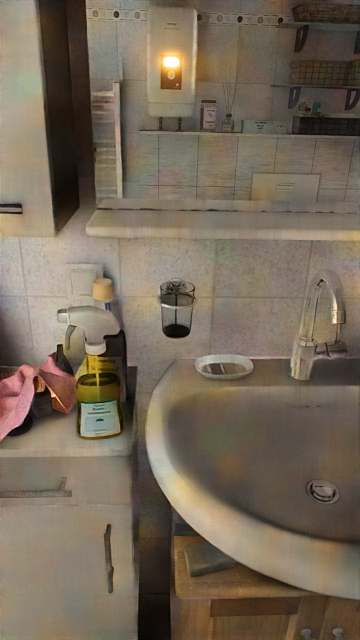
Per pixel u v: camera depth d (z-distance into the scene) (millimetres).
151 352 1037
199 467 772
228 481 813
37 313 983
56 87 678
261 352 1051
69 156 780
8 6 557
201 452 825
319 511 826
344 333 1040
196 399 911
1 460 822
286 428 937
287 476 900
